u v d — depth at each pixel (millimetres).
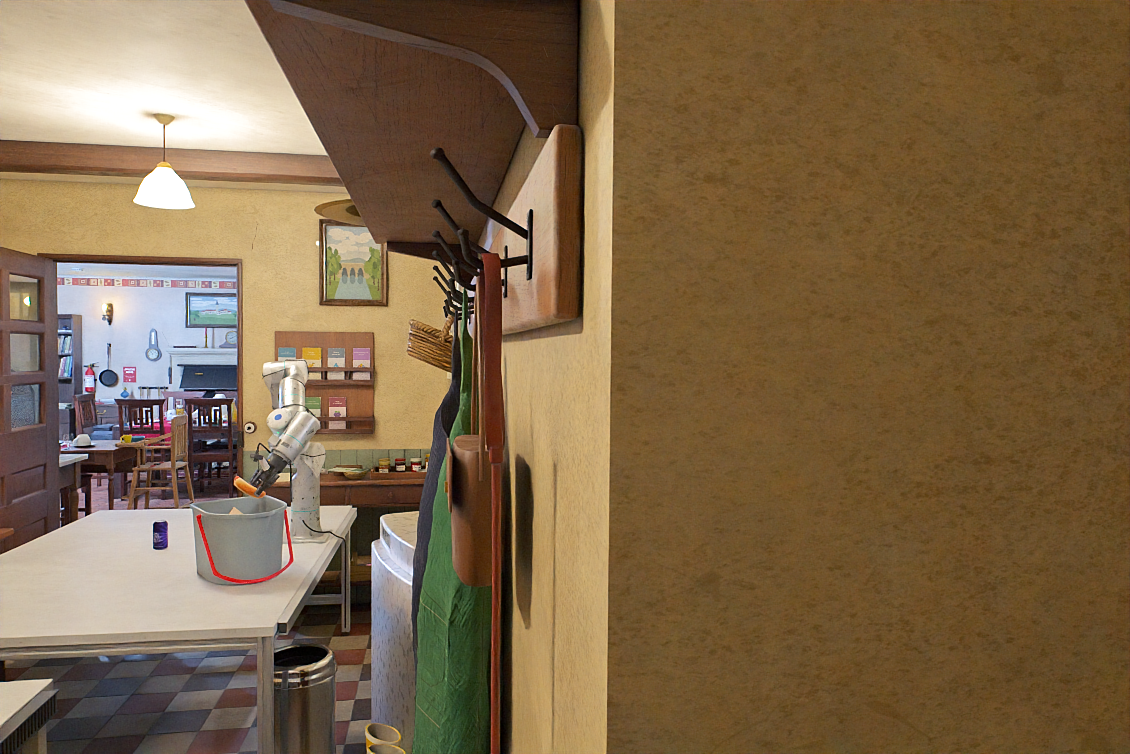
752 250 482
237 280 4585
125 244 4485
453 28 554
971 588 515
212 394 10101
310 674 2535
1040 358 519
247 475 4641
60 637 2300
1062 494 525
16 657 2294
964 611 515
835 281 492
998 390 514
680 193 473
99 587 2762
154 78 2721
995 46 506
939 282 504
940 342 506
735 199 479
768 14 478
